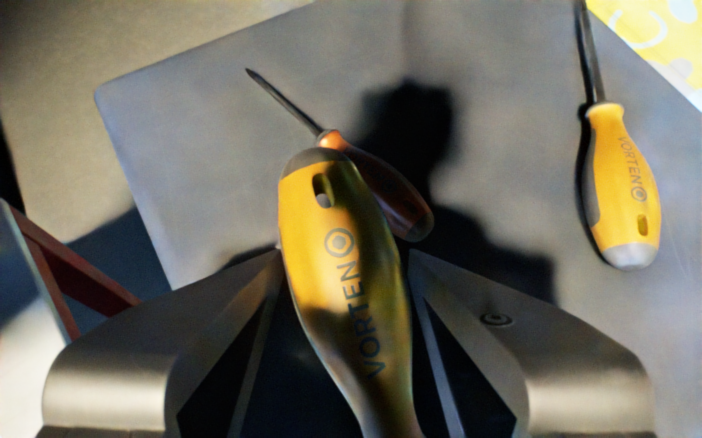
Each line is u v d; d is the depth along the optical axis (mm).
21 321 384
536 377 69
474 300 97
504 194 254
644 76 294
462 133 271
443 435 201
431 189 255
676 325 223
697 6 323
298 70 291
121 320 85
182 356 74
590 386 68
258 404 205
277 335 219
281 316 223
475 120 276
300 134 269
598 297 229
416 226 221
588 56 300
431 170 260
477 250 239
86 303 608
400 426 124
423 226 222
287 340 218
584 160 264
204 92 282
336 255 124
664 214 250
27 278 400
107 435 68
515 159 264
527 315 88
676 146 270
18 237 421
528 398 68
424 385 210
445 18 313
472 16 315
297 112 260
